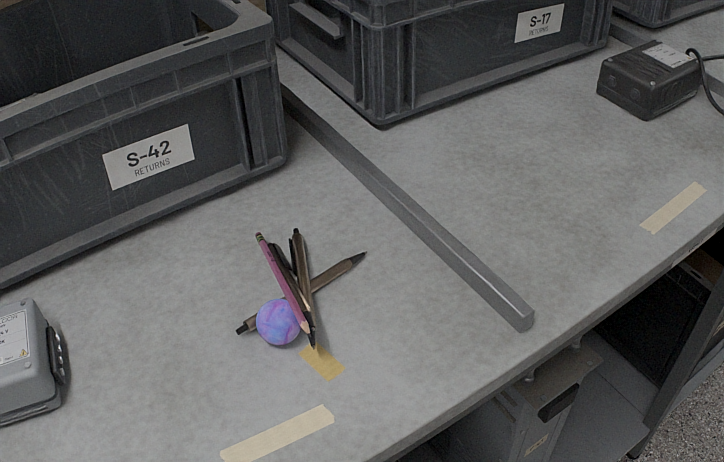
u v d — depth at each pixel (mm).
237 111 574
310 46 803
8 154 456
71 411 439
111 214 568
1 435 417
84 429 428
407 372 469
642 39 853
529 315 483
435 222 562
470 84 745
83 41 704
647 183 635
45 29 664
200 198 604
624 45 881
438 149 682
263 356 482
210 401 450
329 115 736
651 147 684
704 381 1376
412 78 680
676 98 736
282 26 830
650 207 606
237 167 626
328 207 613
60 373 445
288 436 429
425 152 678
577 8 792
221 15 600
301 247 544
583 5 795
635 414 1183
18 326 437
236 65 551
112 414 439
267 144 626
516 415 815
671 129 713
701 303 1033
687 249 581
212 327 503
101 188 547
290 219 600
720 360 1267
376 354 482
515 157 670
